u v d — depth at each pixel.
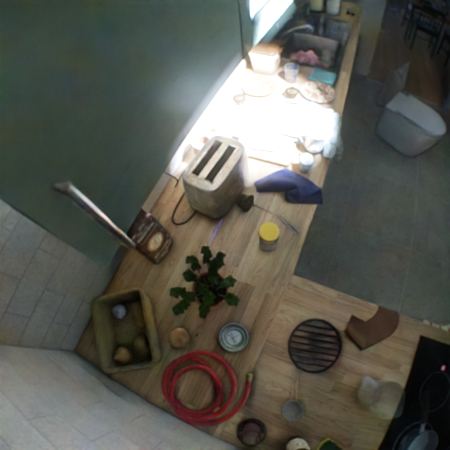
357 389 0.694
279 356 0.782
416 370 0.671
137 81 0.316
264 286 0.888
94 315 0.804
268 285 0.888
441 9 2.283
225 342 0.815
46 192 0.252
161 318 0.885
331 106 1.214
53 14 0.168
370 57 2.289
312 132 1.067
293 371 0.749
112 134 0.315
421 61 2.724
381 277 1.677
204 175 0.882
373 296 1.632
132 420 0.578
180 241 1.001
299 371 0.752
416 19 2.578
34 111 0.203
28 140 0.210
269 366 0.773
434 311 1.496
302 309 0.837
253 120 1.195
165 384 0.773
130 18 0.253
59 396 0.492
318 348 0.774
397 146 2.066
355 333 0.766
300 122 1.136
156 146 0.416
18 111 0.187
